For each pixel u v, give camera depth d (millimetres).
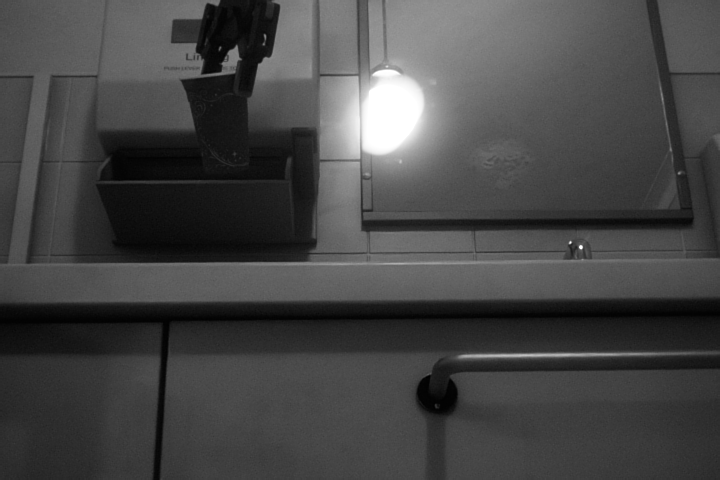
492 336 888
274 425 853
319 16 1662
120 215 1484
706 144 1606
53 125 1648
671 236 1576
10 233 1566
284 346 882
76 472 834
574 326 892
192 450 843
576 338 888
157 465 853
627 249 1566
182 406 859
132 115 1468
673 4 1775
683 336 890
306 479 834
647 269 892
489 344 885
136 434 848
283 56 1493
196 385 866
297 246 1562
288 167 1435
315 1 1539
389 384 869
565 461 842
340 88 1684
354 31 1744
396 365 876
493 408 861
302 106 1473
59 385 865
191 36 1506
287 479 834
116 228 1516
